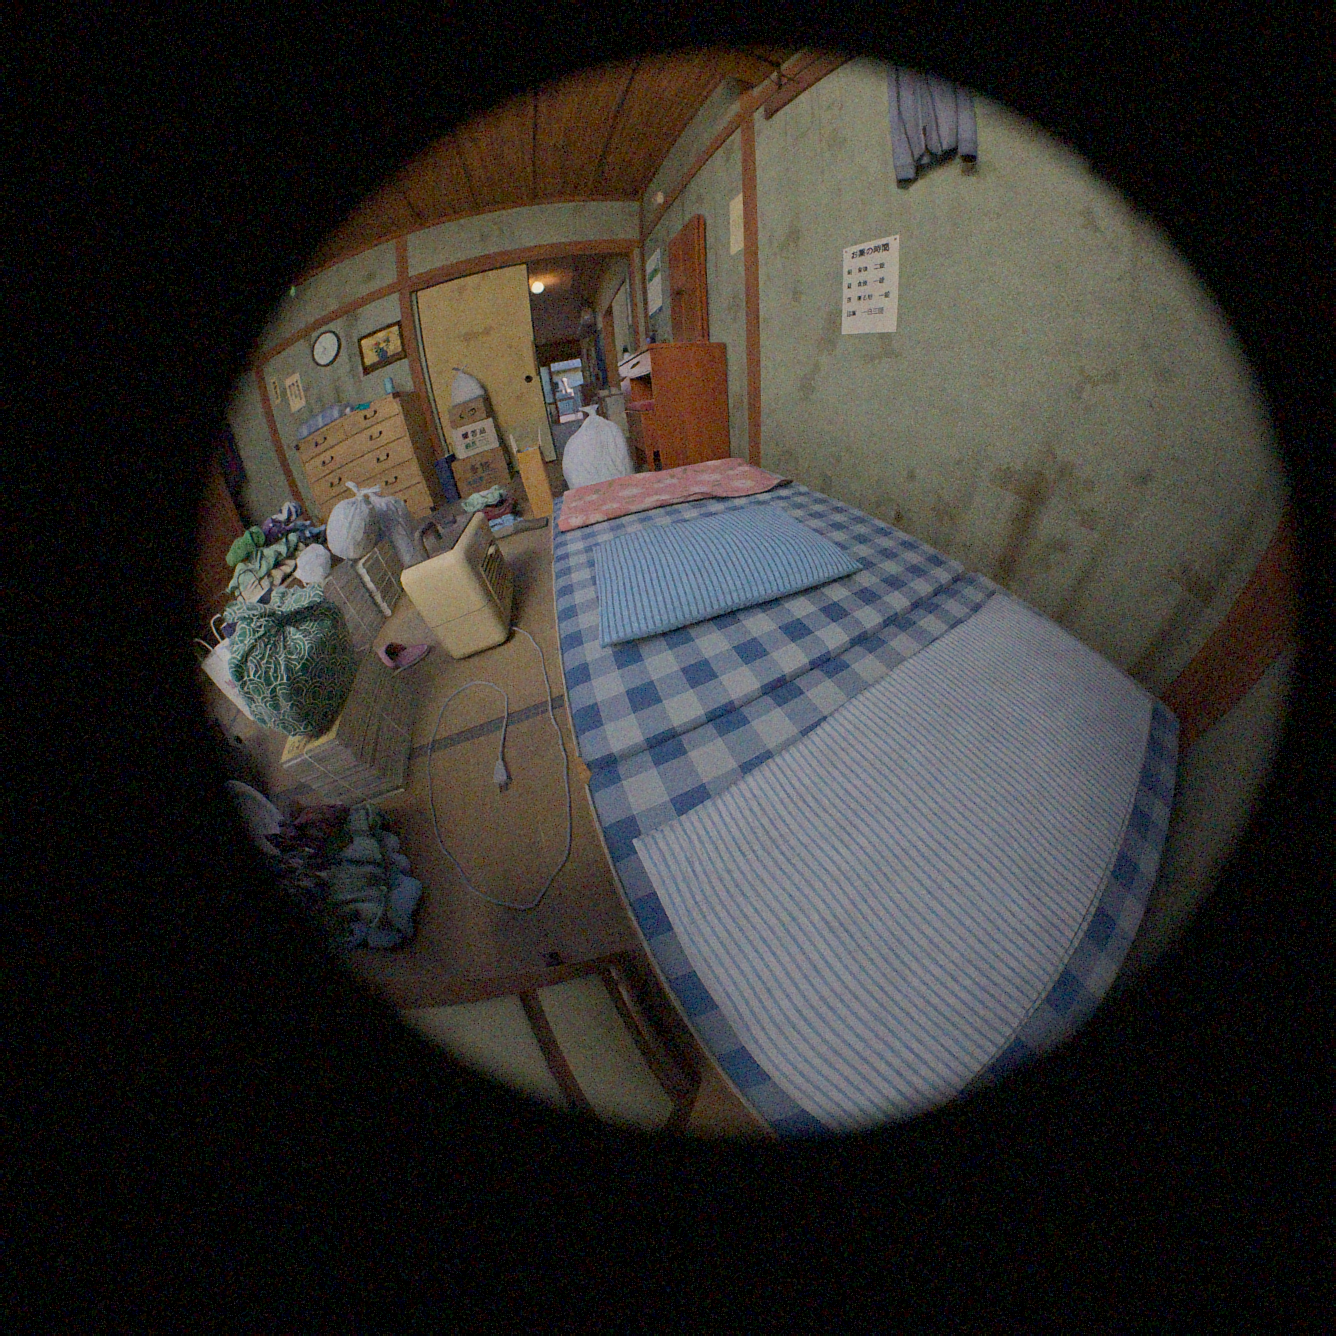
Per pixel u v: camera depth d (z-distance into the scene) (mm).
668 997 167
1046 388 408
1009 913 162
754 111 379
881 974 148
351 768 237
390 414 1162
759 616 568
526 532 1164
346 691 271
